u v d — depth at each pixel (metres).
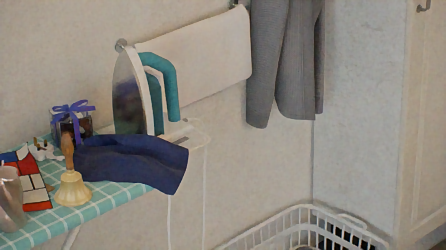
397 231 3.165
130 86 2.332
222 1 2.828
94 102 2.634
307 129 3.287
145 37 2.679
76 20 2.504
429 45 2.933
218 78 2.803
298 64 2.907
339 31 3.051
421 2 2.832
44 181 2.271
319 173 3.343
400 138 3.019
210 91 2.802
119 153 2.355
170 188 2.280
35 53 2.452
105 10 2.556
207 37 2.725
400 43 2.887
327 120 3.227
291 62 2.905
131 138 2.361
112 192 2.223
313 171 3.362
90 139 2.389
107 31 2.584
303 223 3.340
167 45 2.641
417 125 3.036
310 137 3.312
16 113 2.473
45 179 2.279
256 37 2.885
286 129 3.213
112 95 2.403
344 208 3.311
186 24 2.764
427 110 3.042
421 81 2.978
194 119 2.529
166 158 2.358
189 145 2.934
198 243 3.108
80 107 2.388
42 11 2.424
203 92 2.785
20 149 2.392
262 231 3.307
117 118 2.423
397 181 3.090
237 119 3.038
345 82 3.108
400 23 2.861
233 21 2.776
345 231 3.606
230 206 3.152
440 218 3.325
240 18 2.792
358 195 3.240
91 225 2.774
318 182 3.363
